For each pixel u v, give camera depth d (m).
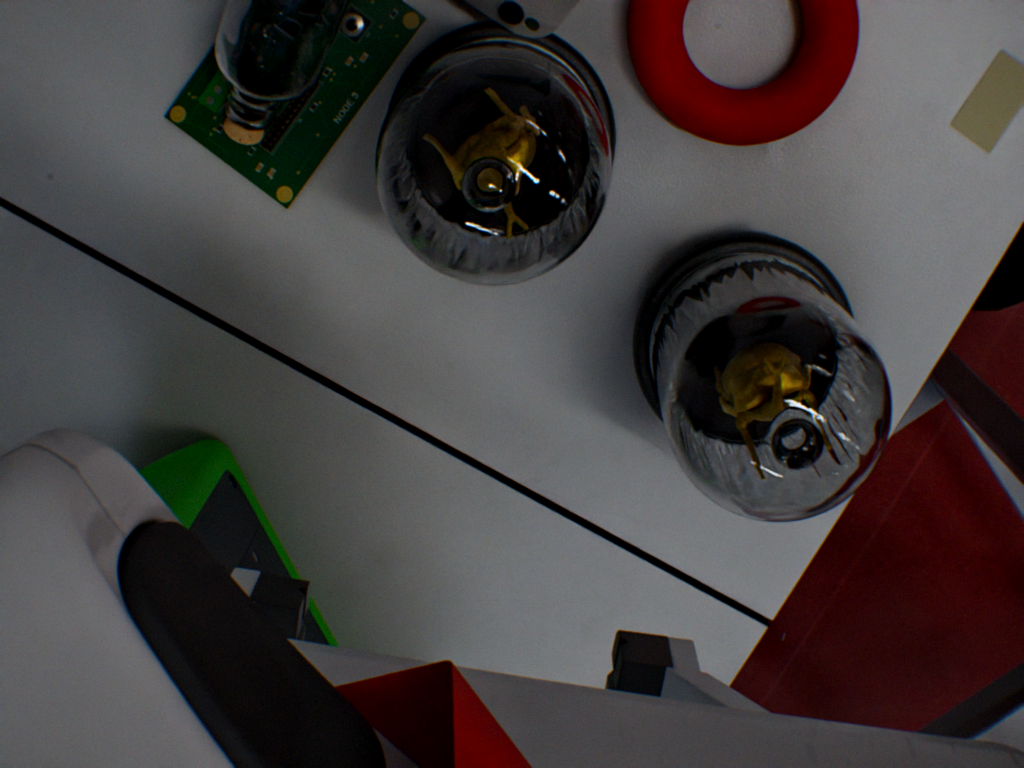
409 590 0.639
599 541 0.632
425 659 0.647
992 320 1.520
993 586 1.588
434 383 0.618
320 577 0.639
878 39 0.581
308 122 0.591
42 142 0.598
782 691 1.621
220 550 0.563
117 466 0.134
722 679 0.646
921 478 1.561
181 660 0.120
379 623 0.643
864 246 0.600
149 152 0.598
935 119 0.588
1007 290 0.946
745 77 0.586
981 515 1.569
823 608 1.598
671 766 0.228
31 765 0.118
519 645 0.644
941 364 1.326
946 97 0.585
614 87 0.588
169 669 0.120
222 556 0.562
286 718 0.132
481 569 0.636
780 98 0.568
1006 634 1.601
